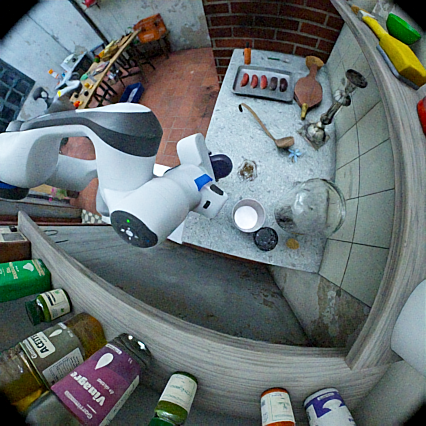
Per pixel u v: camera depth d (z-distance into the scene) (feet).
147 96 5.722
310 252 1.623
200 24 3.951
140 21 3.416
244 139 1.828
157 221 0.531
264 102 1.797
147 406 0.427
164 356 0.531
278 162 1.740
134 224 0.488
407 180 0.274
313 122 1.630
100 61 3.621
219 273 3.144
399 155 0.302
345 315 0.922
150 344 0.546
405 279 0.257
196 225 1.887
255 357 0.462
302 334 1.368
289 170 1.711
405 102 0.253
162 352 0.534
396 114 0.277
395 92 0.264
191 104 5.235
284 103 1.744
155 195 0.557
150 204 0.524
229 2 0.990
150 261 2.802
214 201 0.890
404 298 0.250
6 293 0.350
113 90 5.872
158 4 2.690
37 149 0.383
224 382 0.475
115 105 0.415
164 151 5.310
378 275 0.698
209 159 1.147
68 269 0.671
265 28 1.360
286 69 1.746
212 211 0.949
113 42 3.559
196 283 2.401
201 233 1.872
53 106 2.177
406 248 0.266
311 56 1.493
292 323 1.609
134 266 2.345
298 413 0.380
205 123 5.073
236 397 0.457
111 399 0.234
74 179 1.055
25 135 0.308
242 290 2.497
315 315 1.369
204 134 5.055
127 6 2.439
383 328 0.261
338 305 1.068
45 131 0.349
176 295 1.864
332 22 0.799
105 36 3.875
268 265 4.291
